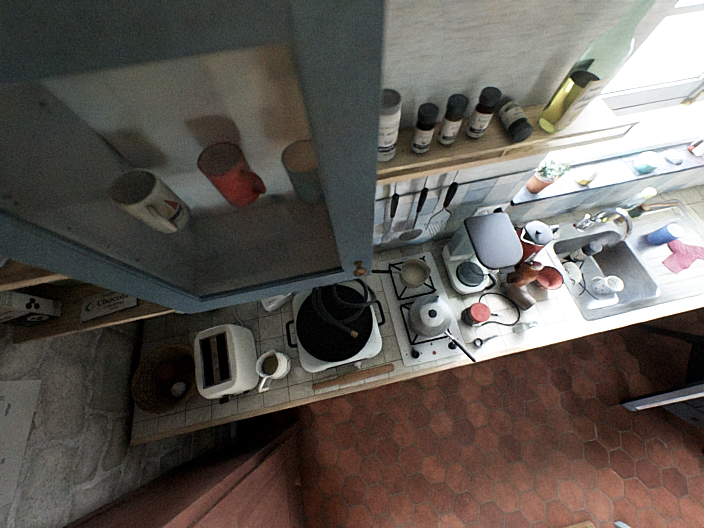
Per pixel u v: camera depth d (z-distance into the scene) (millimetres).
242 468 962
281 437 1404
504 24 481
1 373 704
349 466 1701
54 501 758
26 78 174
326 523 1591
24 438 722
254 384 1034
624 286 1333
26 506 698
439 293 1202
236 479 910
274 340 1140
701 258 1246
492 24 477
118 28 159
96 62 172
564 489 1632
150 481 1050
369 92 231
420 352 1103
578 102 543
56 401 814
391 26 445
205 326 1170
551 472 1667
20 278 462
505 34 498
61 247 328
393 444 1743
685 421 1760
